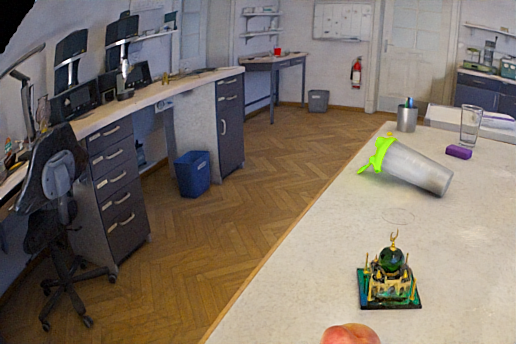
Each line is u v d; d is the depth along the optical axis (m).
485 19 3.893
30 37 0.903
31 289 1.628
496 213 0.905
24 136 1.410
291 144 3.784
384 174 1.046
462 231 0.817
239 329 0.539
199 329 1.636
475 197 0.971
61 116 1.451
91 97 1.670
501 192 1.017
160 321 1.640
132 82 2.024
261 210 2.591
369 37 4.448
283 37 4.704
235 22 3.594
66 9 1.178
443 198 0.947
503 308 0.615
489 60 4.027
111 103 1.801
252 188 2.878
